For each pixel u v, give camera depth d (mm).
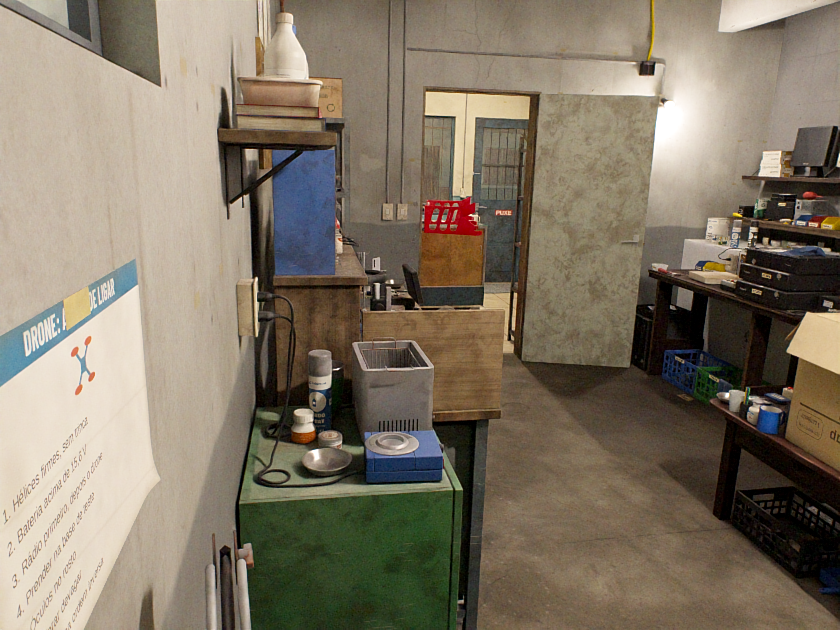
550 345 5076
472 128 8026
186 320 763
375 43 4409
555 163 4748
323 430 1528
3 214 304
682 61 4821
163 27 661
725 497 2853
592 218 4807
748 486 3198
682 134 4960
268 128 1079
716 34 4817
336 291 1702
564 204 4809
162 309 637
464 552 2032
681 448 3615
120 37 630
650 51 4733
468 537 1990
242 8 1546
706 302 4829
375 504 1272
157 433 608
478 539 1977
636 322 5089
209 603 495
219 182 1079
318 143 1088
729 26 4686
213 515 954
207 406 913
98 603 431
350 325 1731
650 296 5248
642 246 4810
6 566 301
